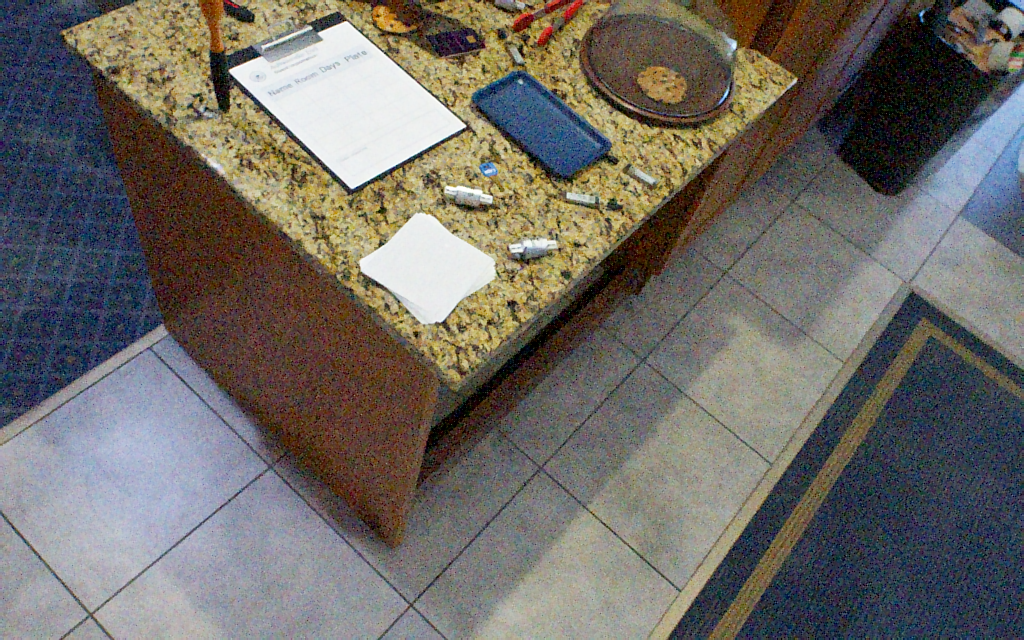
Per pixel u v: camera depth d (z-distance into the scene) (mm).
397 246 1079
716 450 1906
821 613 1737
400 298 1040
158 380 1726
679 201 1835
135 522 1560
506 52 1355
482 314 1056
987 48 2201
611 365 1978
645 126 1322
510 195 1180
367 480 1477
